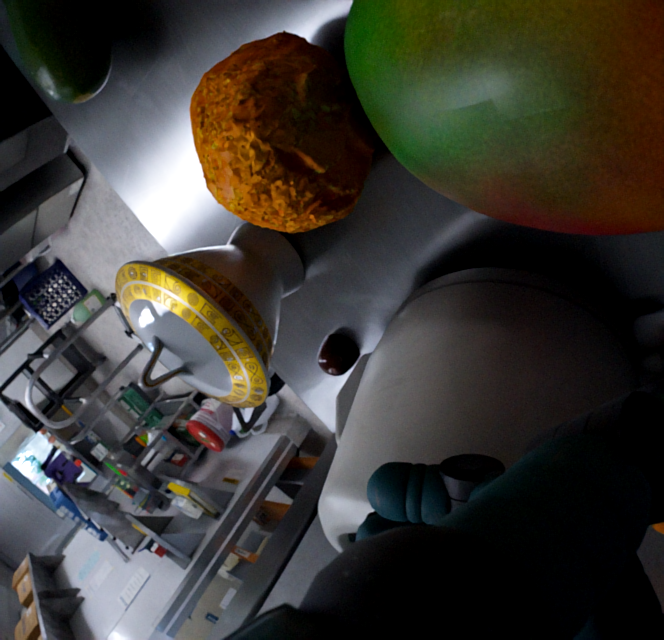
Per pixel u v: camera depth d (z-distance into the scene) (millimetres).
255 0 141
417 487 82
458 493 78
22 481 6929
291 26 145
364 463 136
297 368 333
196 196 247
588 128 57
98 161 268
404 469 86
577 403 123
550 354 132
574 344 134
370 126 128
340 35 140
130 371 3778
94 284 2768
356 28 84
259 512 2545
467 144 76
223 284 185
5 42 215
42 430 4470
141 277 179
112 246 2238
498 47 58
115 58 193
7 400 3168
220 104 115
